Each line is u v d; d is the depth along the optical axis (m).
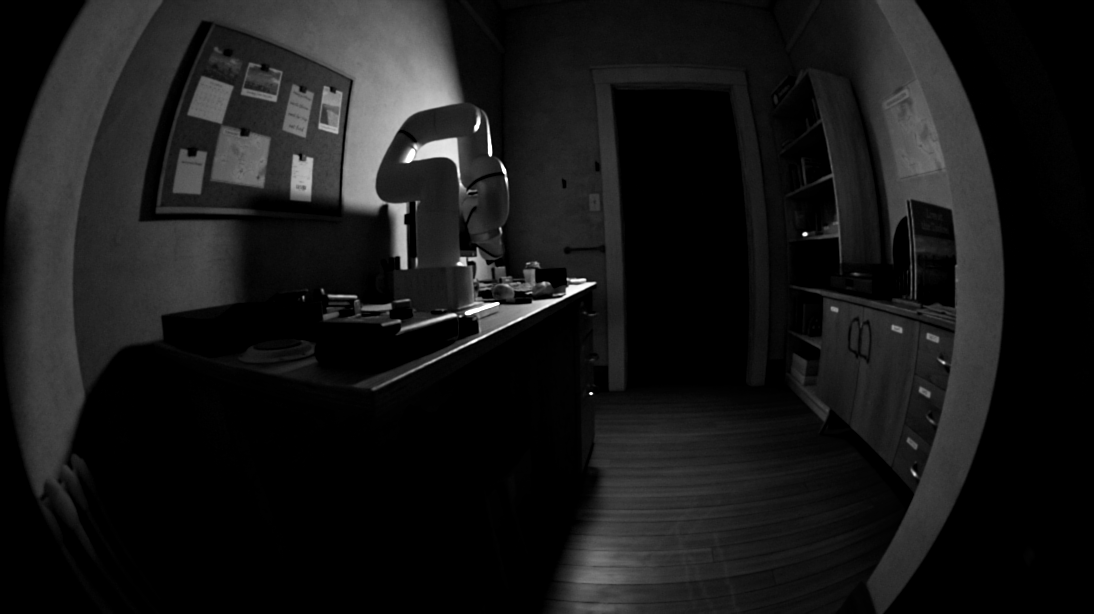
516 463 0.789
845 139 1.467
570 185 2.654
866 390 1.086
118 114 0.175
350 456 0.914
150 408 0.411
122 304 0.349
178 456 0.468
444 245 0.718
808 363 2.083
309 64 0.876
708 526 1.103
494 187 0.918
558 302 1.023
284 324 0.524
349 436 0.923
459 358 0.468
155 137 0.382
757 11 2.178
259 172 0.780
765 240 2.390
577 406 1.491
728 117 4.789
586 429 1.633
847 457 1.278
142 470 0.311
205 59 0.450
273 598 0.571
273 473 0.632
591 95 2.562
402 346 0.393
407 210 1.463
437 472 0.727
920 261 0.800
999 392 0.167
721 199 4.941
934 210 0.757
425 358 0.416
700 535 1.062
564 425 1.507
